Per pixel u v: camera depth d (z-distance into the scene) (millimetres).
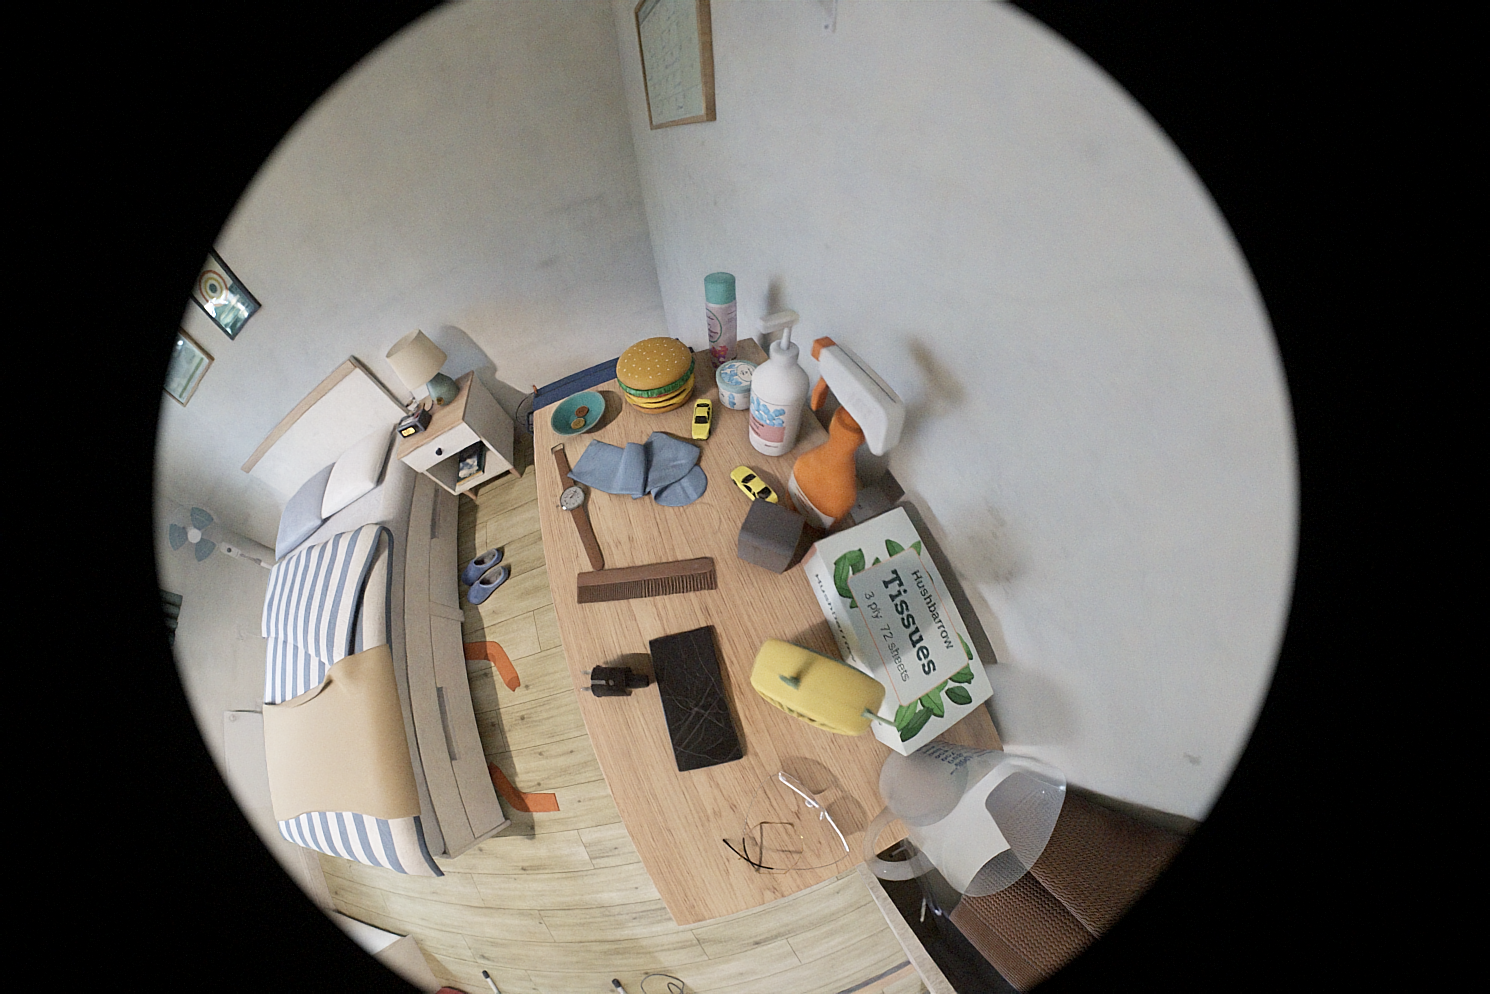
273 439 656
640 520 398
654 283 1288
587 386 892
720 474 425
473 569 1221
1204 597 60
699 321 934
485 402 1258
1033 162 77
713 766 266
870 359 327
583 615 344
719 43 184
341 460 907
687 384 457
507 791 827
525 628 1165
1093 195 60
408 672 736
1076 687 161
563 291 1133
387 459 1024
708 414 465
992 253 141
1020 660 230
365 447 934
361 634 628
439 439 1030
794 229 328
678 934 562
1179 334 54
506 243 841
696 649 317
